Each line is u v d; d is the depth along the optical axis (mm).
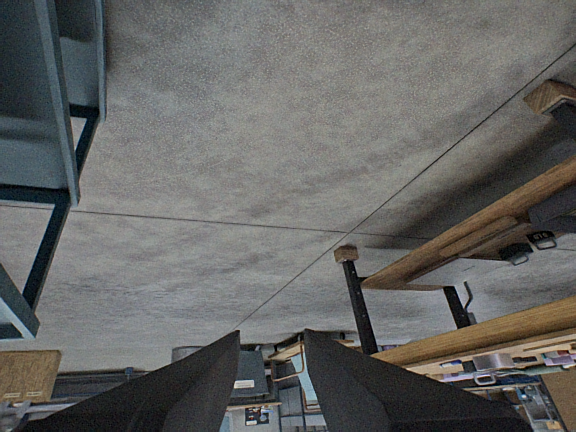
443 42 1068
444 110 1321
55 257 2154
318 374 127
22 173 782
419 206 1957
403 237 2307
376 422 83
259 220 1951
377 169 1618
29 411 5865
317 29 1000
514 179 1788
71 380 6086
